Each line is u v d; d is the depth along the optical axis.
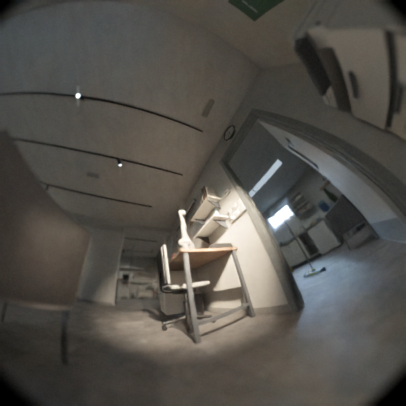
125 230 3.818
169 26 0.623
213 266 1.356
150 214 3.359
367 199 0.405
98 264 2.227
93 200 2.505
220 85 1.364
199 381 0.131
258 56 0.898
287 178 3.269
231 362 0.217
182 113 1.623
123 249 5.172
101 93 1.060
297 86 0.693
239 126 1.563
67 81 0.691
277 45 0.553
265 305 0.677
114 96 1.165
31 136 0.871
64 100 0.861
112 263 2.458
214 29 0.675
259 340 0.324
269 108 1.048
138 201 2.874
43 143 1.089
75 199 2.316
